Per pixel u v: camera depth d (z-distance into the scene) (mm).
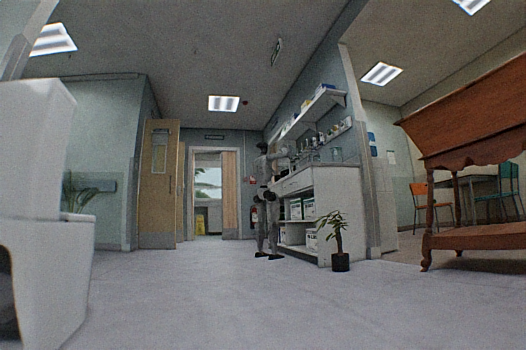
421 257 1497
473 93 837
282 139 3398
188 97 3784
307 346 570
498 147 765
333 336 611
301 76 3207
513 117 669
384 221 1973
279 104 4196
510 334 300
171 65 2889
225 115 4573
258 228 2452
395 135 4187
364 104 4157
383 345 499
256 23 2263
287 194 2494
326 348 545
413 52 2678
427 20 2043
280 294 1105
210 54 2749
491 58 2191
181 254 2613
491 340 323
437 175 3497
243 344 606
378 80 3477
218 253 2743
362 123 2013
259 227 2453
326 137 2506
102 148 2796
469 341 368
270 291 1167
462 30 2024
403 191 3927
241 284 1330
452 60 2665
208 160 7398
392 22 2204
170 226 3094
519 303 406
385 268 1383
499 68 647
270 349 570
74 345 455
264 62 2973
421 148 1257
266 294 1118
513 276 617
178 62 2844
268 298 1052
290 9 2062
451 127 1022
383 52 2780
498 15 1545
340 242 1536
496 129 770
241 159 5185
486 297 560
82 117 2806
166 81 3251
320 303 926
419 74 3180
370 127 4056
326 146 2553
